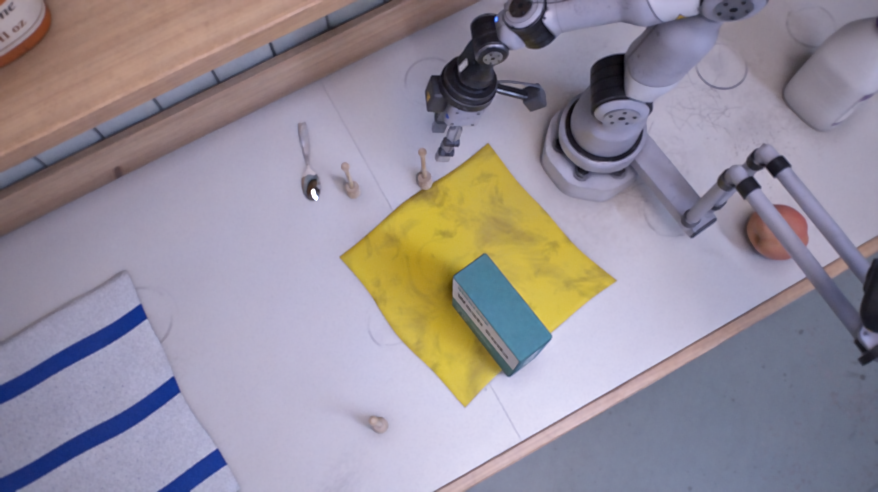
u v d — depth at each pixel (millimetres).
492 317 895
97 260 1102
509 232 1102
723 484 1850
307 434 1027
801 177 1119
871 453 1864
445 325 1065
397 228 1106
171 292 1086
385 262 1092
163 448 1020
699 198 1017
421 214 1111
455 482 1006
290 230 1109
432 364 1049
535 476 1864
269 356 1058
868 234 1092
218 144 1150
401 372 1048
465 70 852
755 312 1062
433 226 1106
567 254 1090
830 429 1882
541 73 1174
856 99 1034
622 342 1055
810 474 1853
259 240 1106
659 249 1091
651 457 1872
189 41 605
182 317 1076
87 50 605
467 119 908
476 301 901
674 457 1871
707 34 765
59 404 1040
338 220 1112
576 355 1051
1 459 1020
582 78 1171
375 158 1139
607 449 1879
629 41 1188
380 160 1138
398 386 1043
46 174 1044
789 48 1180
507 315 895
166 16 612
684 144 1137
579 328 1061
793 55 1176
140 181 1136
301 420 1032
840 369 1924
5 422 1034
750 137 1138
